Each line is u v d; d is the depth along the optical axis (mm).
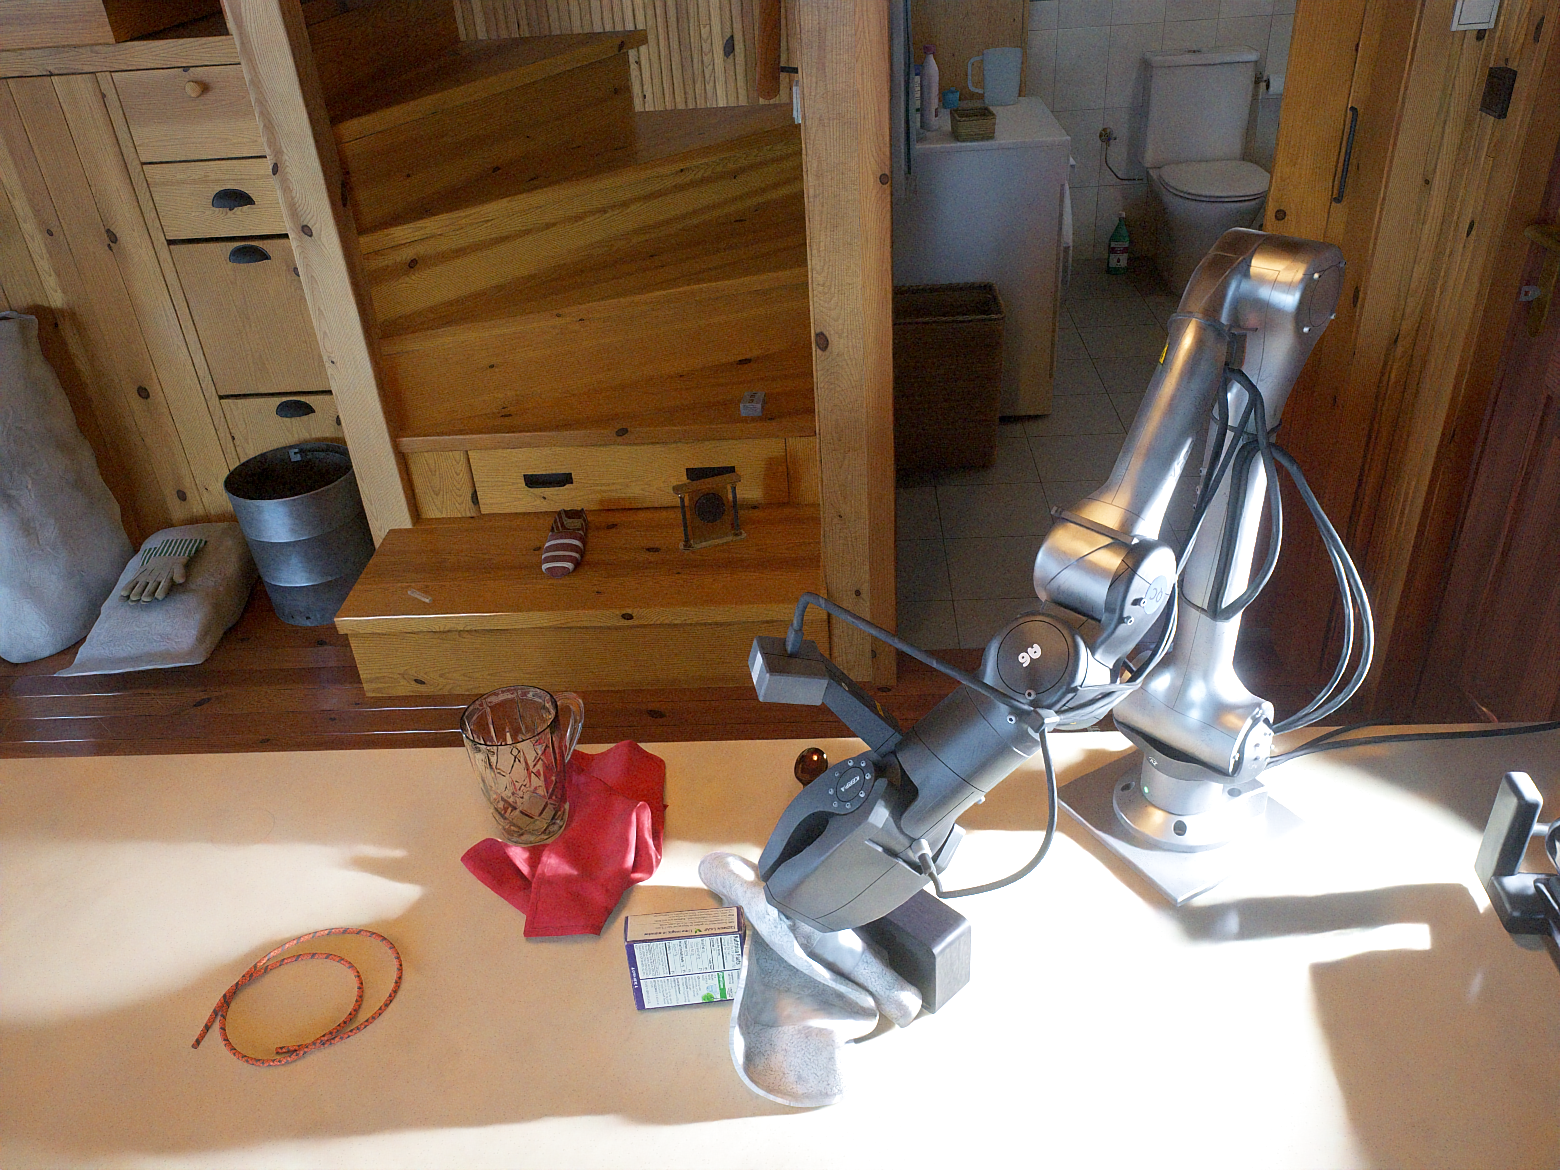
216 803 1139
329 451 3107
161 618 2851
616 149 3306
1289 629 2633
